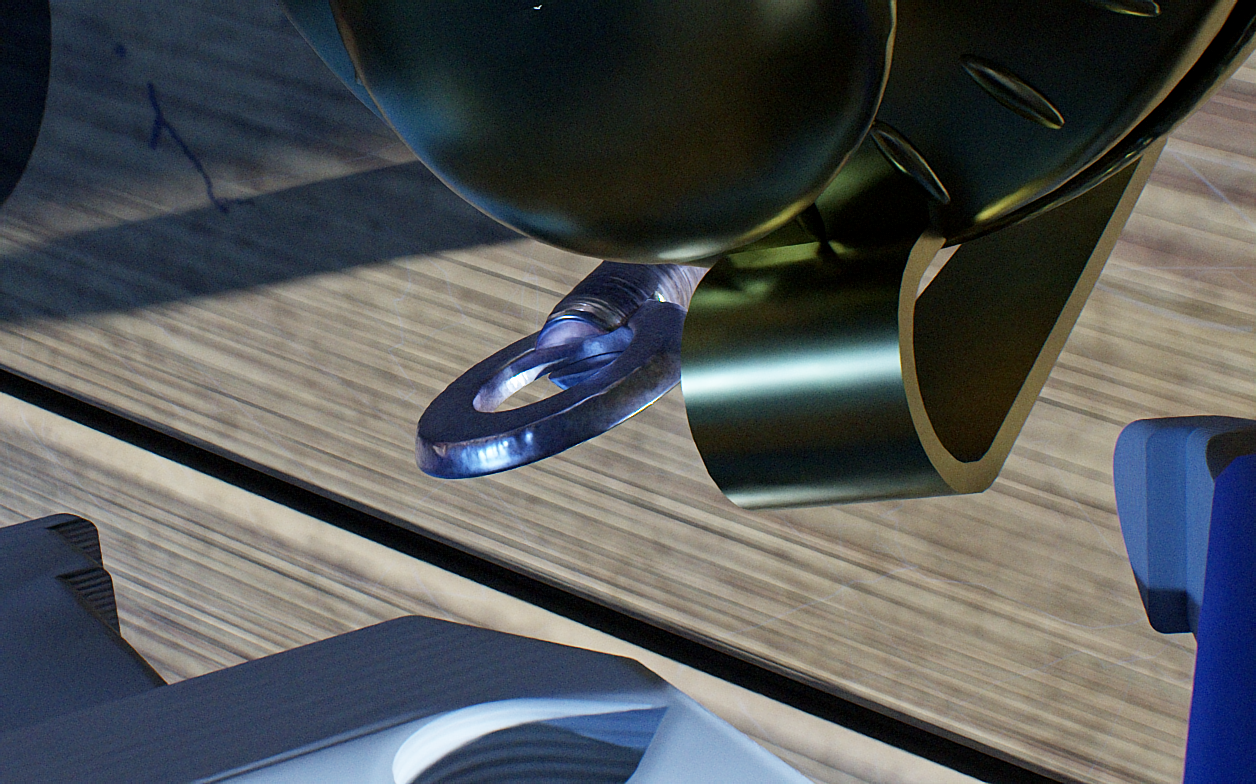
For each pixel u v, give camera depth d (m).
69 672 0.087
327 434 0.232
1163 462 0.106
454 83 0.078
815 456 0.083
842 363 0.081
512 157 0.078
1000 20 0.077
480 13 0.075
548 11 0.073
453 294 0.214
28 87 0.235
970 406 0.090
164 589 0.260
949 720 0.203
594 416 0.141
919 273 0.083
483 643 0.053
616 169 0.075
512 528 0.223
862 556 0.200
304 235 0.221
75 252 0.242
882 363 0.080
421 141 0.081
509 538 0.224
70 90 0.231
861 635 0.204
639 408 0.141
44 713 0.083
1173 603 0.108
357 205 0.216
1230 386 0.172
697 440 0.086
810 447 0.083
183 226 0.231
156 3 0.219
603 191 0.076
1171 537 0.107
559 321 0.155
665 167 0.074
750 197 0.074
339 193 0.216
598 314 0.153
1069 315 0.096
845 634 0.205
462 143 0.079
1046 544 0.188
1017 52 0.078
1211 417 0.108
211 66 0.218
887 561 0.199
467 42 0.076
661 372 0.143
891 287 0.081
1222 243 0.167
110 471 0.256
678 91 0.072
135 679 0.085
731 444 0.085
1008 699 0.198
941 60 0.079
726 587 0.211
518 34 0.074
